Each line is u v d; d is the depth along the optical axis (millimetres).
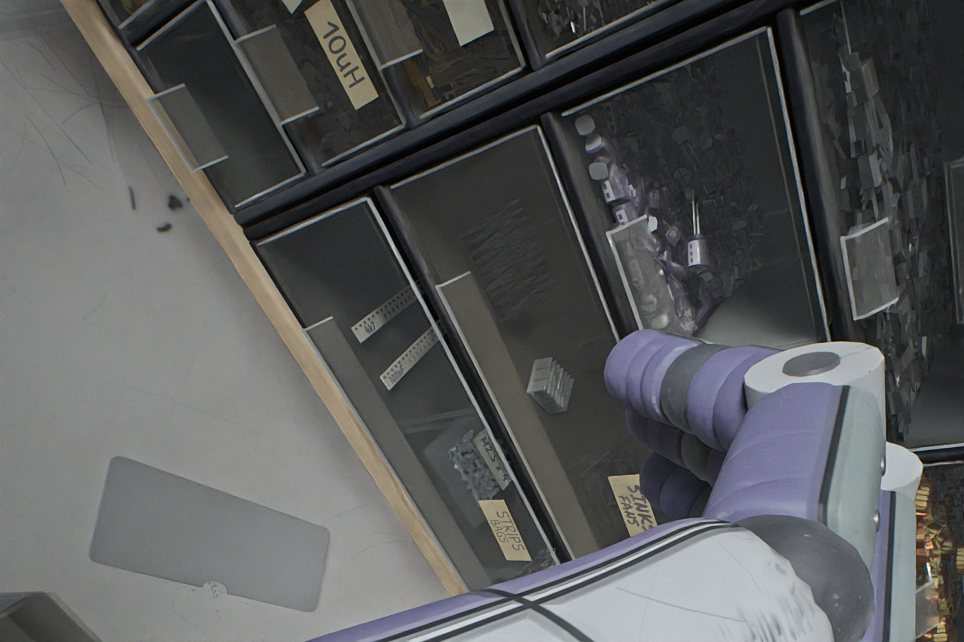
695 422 92
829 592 54
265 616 447
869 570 62
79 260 360
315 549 475
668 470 140
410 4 251
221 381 421
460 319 326
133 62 291
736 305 345
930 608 346
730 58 332
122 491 379
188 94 306
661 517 485
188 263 404
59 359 355
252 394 437
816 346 83
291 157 345
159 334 392
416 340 411
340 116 291
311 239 354
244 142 326
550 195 378
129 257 379
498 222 333
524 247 347
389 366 396
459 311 326
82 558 365
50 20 348
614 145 258
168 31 290
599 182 260
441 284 316
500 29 293
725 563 51
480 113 254
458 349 329
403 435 405
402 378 403
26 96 341
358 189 292
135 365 383
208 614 418
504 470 451
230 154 321
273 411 448
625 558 53
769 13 206
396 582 532
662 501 142
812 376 77
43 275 348
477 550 457
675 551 52
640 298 287
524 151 360
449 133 306
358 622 505
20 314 341
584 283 405
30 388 345
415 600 547
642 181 272
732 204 344
